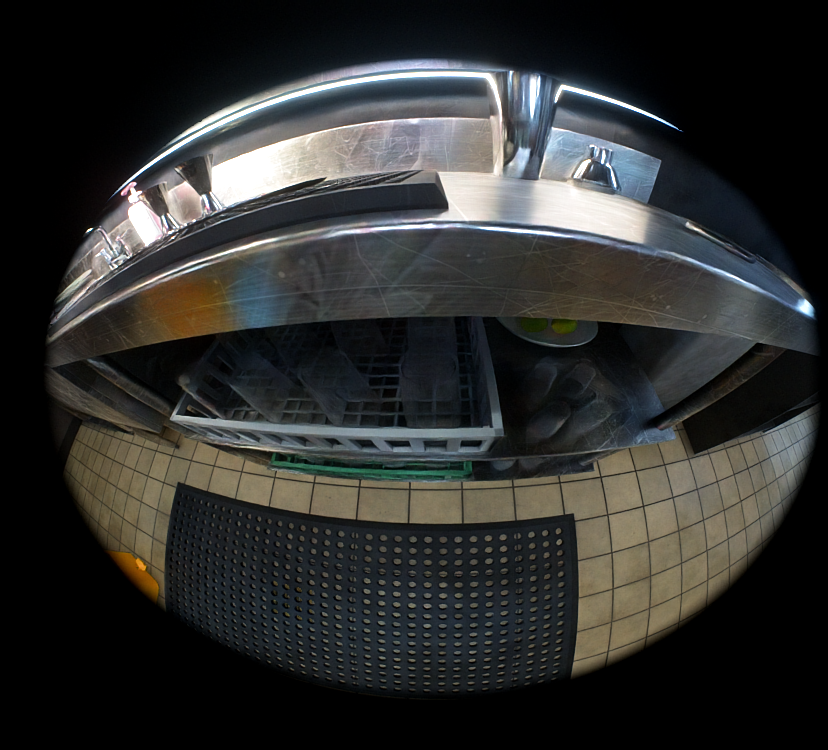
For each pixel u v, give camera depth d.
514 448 0.346
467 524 0.635
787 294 0.061
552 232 0.054
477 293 0.075
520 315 0.083
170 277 0.057
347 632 0.382
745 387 0.478
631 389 0.402
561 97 0.160
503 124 0.154
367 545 0.596
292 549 0.561
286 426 0.271
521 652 0.319
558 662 0.264
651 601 0.356
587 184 0.228
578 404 0.388
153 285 0.058
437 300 0.078
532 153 0.184
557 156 0.273
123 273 0.064
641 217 0.099
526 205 0.073
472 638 0.375
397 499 0.695
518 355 0.462
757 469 0.560
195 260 0.059
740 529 0.415
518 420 0.375
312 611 0.428
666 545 0.488
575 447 0.340
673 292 0.064
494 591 0.483
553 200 0.092
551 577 0.495
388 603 0.463
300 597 0.451
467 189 0.105
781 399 0.326
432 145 0.277
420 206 0.063
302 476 0.738
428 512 0.667
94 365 0.159
